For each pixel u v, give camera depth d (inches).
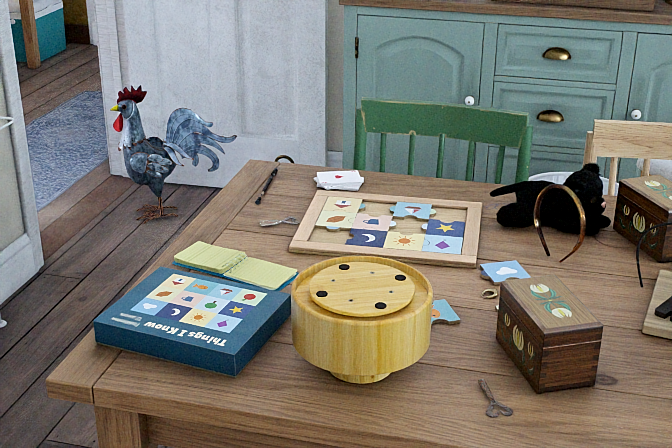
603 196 77.93
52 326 115.55
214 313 57.43
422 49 124.14
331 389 53.30
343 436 50.44
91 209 146.50
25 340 112.67
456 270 66.18
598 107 121.73
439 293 63.23
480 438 49.45
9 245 122.00
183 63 146.37
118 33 148.30
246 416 51.53
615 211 71.63
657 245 67.21
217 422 52.21
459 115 83.02
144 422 56.57
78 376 54.29
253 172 82.18
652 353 56.79
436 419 50.88
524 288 55.45
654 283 64.64
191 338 54.88
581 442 49.20
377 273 54.60
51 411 100.18
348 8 124.22
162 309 57.82
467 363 55.72
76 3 231.89
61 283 125.27
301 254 68.25
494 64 122.49
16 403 101.42
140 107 150.78
